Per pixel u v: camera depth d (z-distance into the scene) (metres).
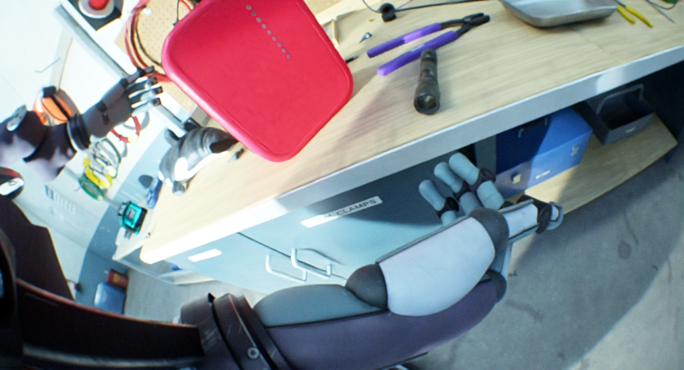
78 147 0.202
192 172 0.549
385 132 0.297
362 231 0.476
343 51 0.513
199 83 0.227
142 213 1.095
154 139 1.029
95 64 0.585
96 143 0.788
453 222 0.089
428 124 0.270
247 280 0.748
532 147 0.668
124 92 0.269
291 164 0.359
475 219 0.087
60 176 1.055
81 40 0.432
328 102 0.350
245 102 0.274
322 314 0.064
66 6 0.283
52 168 0.165
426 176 0.346
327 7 0.671
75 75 0.565
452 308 0.072
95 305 2.204
